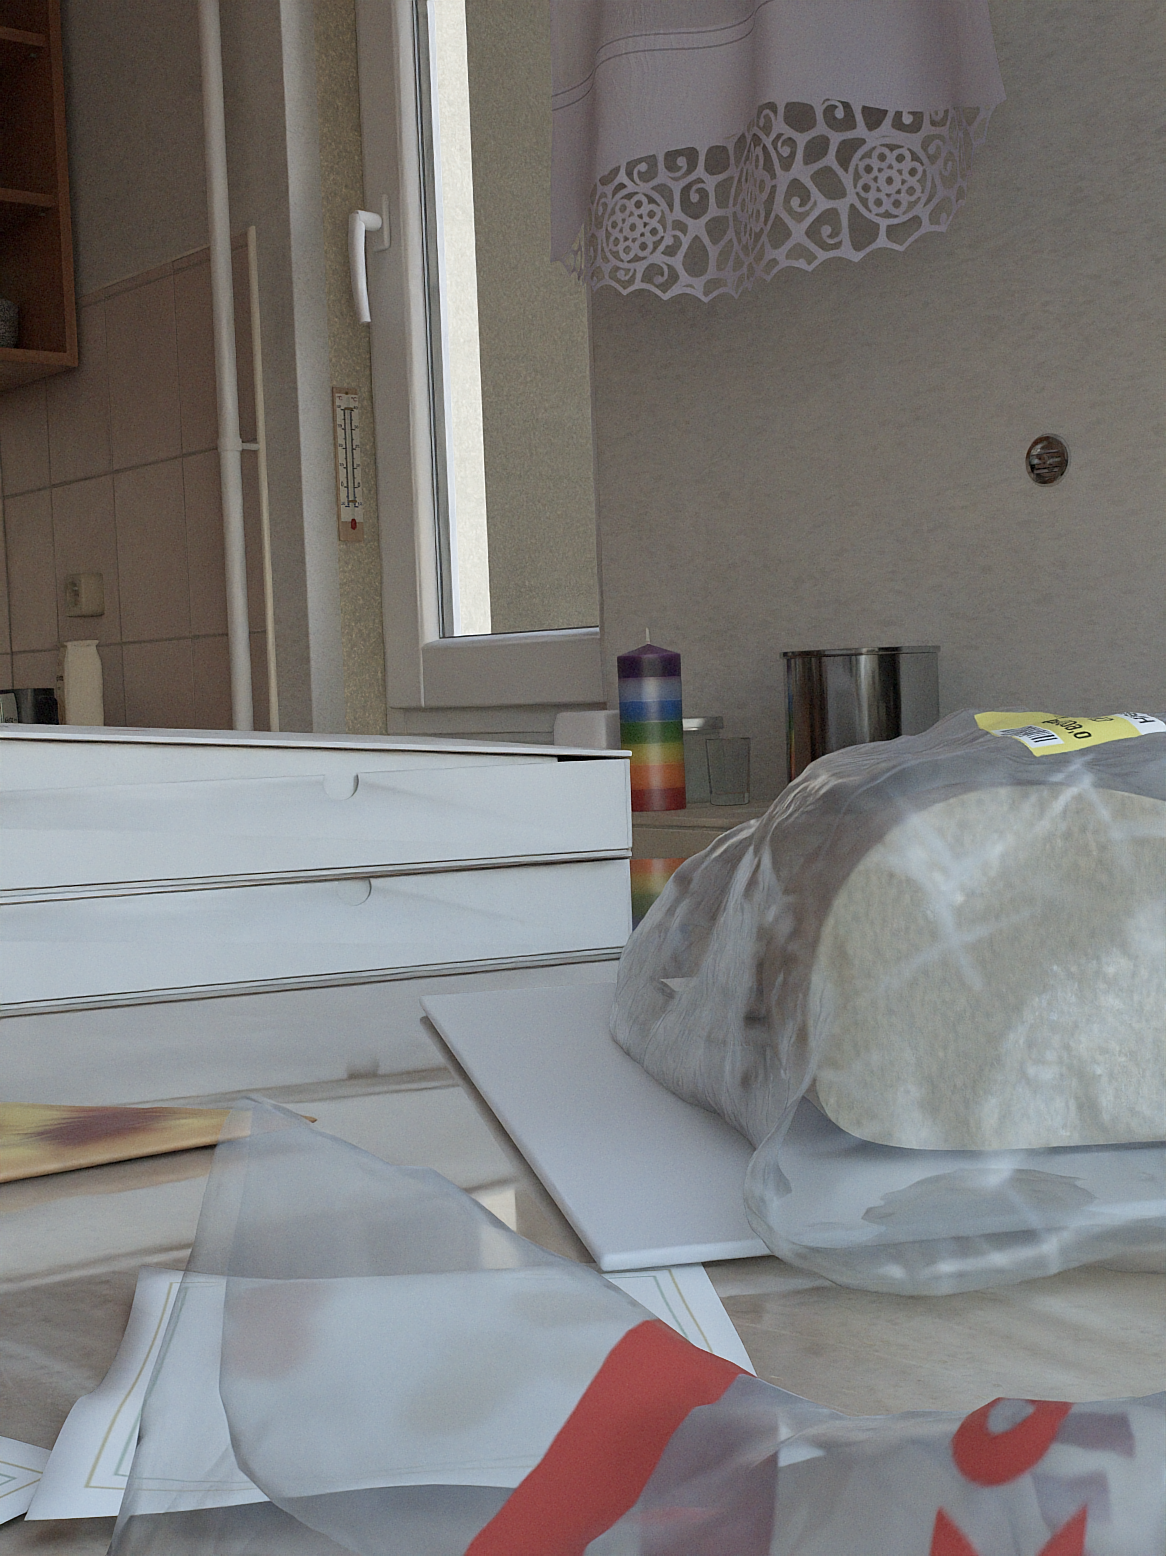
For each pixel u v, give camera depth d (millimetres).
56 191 2841
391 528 2480
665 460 1955
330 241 2487
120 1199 486
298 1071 643
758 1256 417
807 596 1821
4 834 792
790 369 1819
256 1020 748
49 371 2893
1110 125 1544
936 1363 349
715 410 1897
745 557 1879
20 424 3048
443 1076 625
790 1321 374
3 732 791
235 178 2538
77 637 2945
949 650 1698
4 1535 292
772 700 1863
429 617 2450
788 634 1842
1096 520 1576
